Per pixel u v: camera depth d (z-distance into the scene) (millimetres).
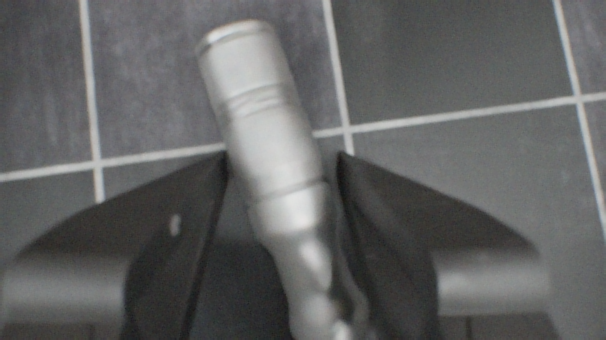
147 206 94
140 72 154
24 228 146
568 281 152
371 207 109
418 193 103
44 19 155
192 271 113
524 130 157
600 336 150
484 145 156
